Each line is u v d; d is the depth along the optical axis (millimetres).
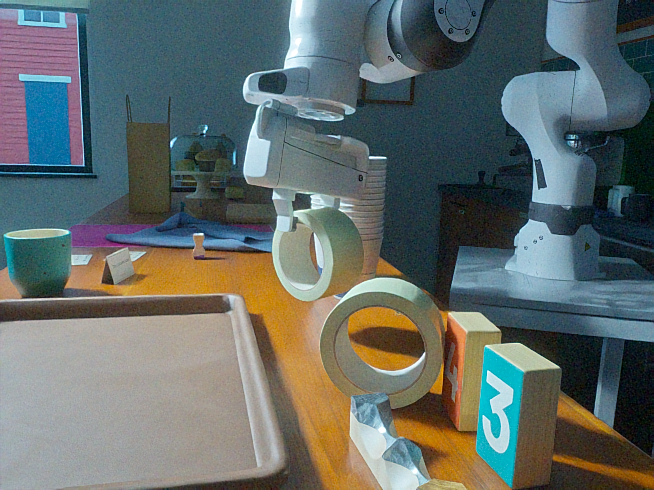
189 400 482
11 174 3032
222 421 448
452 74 3393
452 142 3472
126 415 453
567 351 2175
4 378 514
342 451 416
